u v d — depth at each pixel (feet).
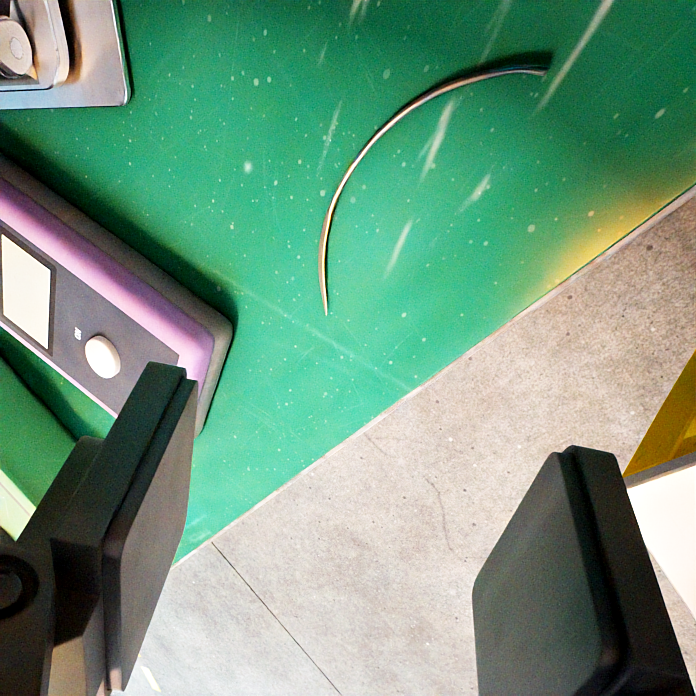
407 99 0.579
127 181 0.821
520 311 0.628
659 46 0.483
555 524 0.272
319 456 0.901
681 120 0.492
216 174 0.739
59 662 0.228
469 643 4.441
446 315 0.675
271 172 0.698
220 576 5.859
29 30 0.729
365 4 0.561
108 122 0.785
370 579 4.661
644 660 0.206
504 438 3.391
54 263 0.858
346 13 0.572
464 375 3.319
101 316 0.864
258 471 0.996
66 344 0.947
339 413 0.836
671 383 2.763
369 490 4.166
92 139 0.815
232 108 0.681
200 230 0.799
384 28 0.561
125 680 0.292
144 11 0.680
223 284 0.827
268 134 0.674
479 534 3.851
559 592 0.254
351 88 0.601
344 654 5.406
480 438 3.475
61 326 0.929
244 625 6.114
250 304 0.820
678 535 1.125
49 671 0.209
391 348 0.737
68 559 0.225
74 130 0.823
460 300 0.657
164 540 0.311
